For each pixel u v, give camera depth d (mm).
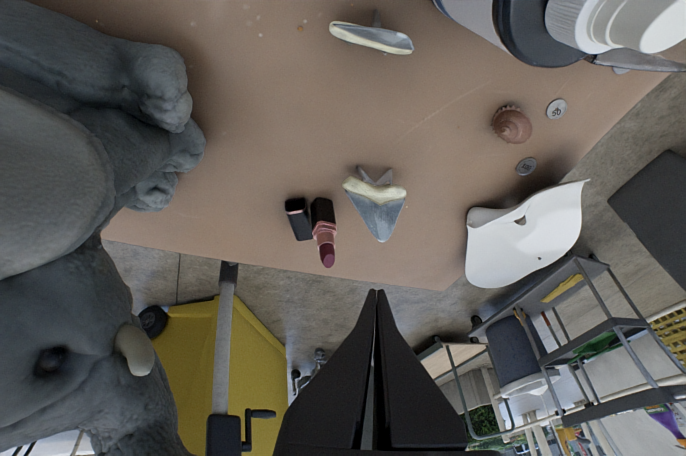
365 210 271
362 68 220
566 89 242
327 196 311
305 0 178
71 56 135
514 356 1807
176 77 165
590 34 94
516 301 1843
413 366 105
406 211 338
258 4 176
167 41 184
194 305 1618
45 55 128
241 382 1449
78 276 111
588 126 273
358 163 286
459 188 322
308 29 194
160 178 238
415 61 219
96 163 117
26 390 95
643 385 1880
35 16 133
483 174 310
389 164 290
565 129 275
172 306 1636
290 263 382
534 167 307
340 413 89
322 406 91
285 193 302
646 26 77
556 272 1637
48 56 129
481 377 3330
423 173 302
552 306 1994
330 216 298
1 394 90
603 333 1450
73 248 108
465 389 3334
